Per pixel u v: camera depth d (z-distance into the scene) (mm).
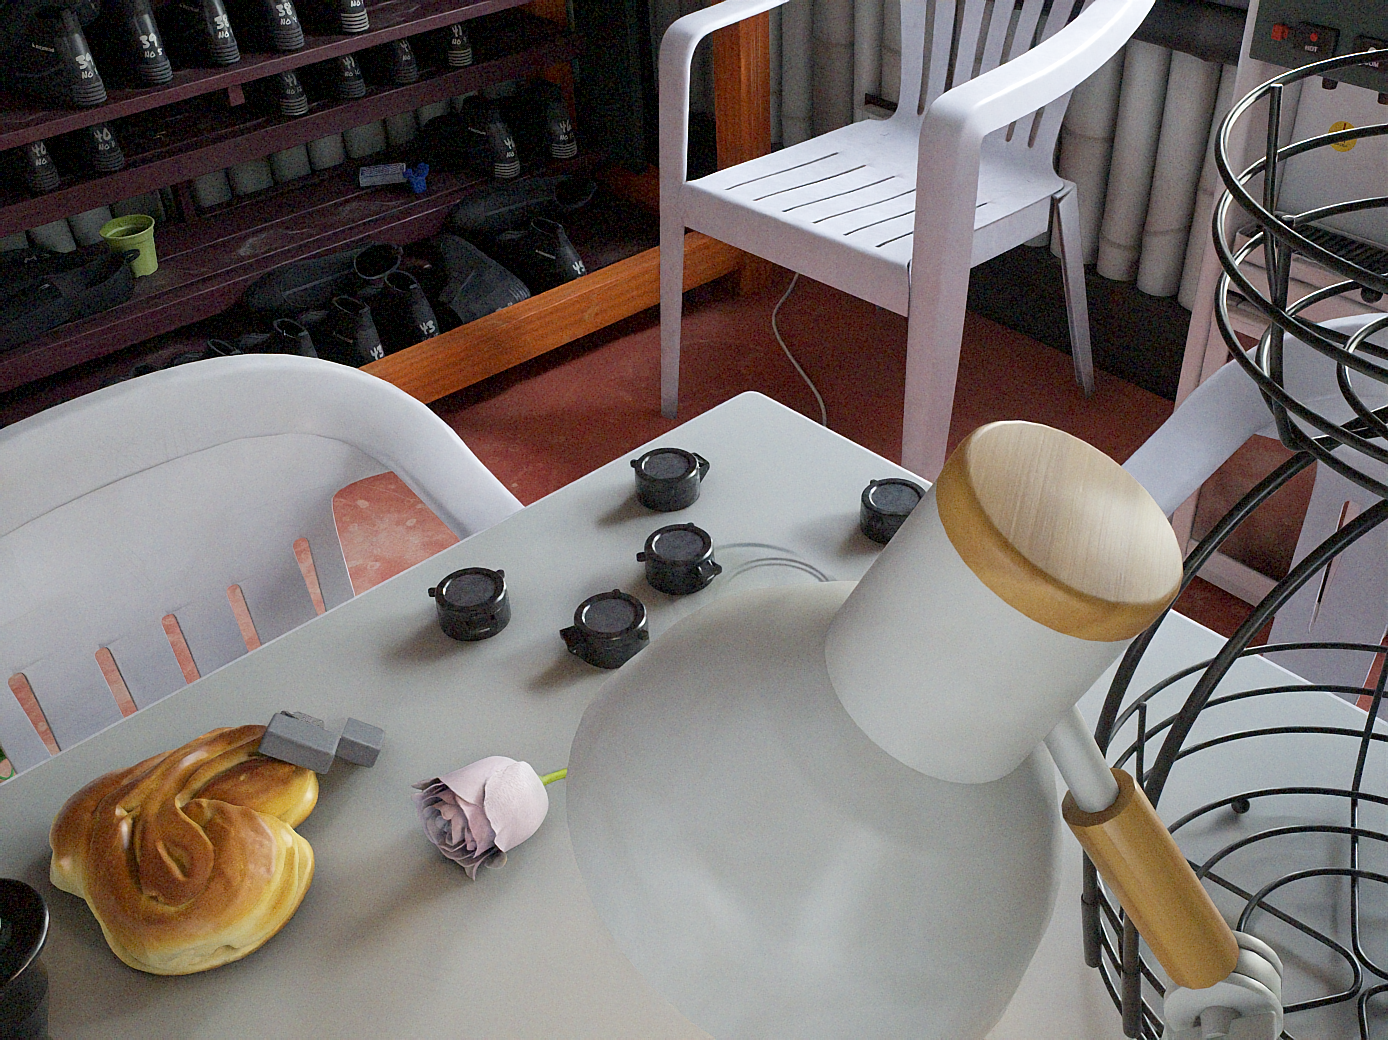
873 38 2609
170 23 2207
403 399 1145
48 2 2243
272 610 1146
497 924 724
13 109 2071
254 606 1137
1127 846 371
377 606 930
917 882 349
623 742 382
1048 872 383
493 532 989
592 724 405
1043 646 316
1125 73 2222
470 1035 673
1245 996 391
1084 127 2319
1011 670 322
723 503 1005
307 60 2235
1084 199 2387
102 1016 690
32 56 2059
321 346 2398
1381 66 1475
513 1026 676
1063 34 1925
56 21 1997
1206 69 2119
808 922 349
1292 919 695
